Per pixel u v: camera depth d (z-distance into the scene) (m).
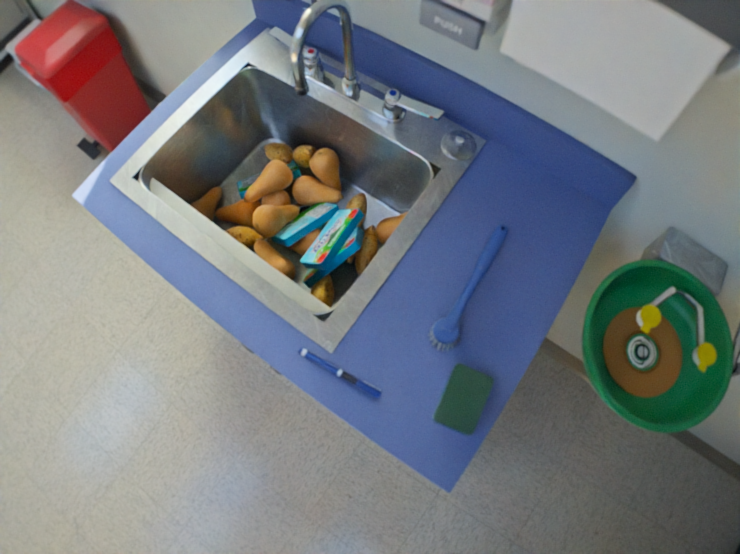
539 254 0.826
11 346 1.643
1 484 1.431
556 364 1.638
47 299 1.723
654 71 0.450
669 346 0.791
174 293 1.739
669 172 0.721
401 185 1.023
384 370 0.750
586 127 0.769
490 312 0.786
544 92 0.768
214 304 0.791
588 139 0.787
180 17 1.316
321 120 1.011
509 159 0.901
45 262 1.786
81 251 1.805
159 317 1.702
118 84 1.769
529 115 0.820
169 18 1.363
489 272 0.813
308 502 1.463
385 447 0.704
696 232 0.779
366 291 0.797
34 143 2.028
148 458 1.504
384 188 1.078
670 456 1.497
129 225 0.848
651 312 0.688
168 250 0.829
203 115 0.973
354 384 0.734
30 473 1.457
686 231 0.794
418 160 0.912
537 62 0.545
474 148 0.900
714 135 0.609
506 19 0.664
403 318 0.783
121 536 1.393
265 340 0.768
